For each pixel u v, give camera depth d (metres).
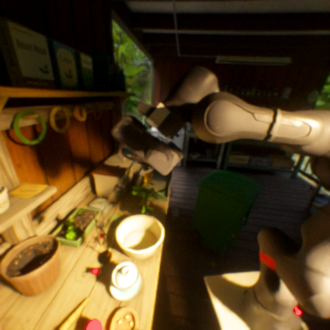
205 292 1.407
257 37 2.226
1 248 0.623
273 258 0.521
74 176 1.108
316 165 0.466
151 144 0.441
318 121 0.307
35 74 0.548
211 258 1.707
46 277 0.592
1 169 0.543
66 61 0.680
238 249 1.829
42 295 0.608
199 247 1.826
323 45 2.176
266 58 2.771
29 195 0.542
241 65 3.412
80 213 0.940
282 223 2.263
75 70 0.740
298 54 2.715
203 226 1.755
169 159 0.454
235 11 1.671
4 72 0.607
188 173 3.558
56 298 0.601
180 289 1.417
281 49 2.717
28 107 0.665
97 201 1.095
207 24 1.768
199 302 1.336
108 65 0.965
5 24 0.463
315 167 0.470
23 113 0.605
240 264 1.664
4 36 0.477
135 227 0.917
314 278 0.424
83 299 0.601
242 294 0.723
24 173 0.723
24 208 0.491
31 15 0.690
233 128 0.301
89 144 1.246
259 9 1.618
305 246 0.457
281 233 0.560
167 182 1.432
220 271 1.584
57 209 0.892
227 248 1.833
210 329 1.191
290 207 2.617
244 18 1.711
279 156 3.842
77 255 0.757
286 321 0.549
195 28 1.795
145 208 0.992
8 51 0.492
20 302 0.587
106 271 0.697
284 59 2.746
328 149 0.351
